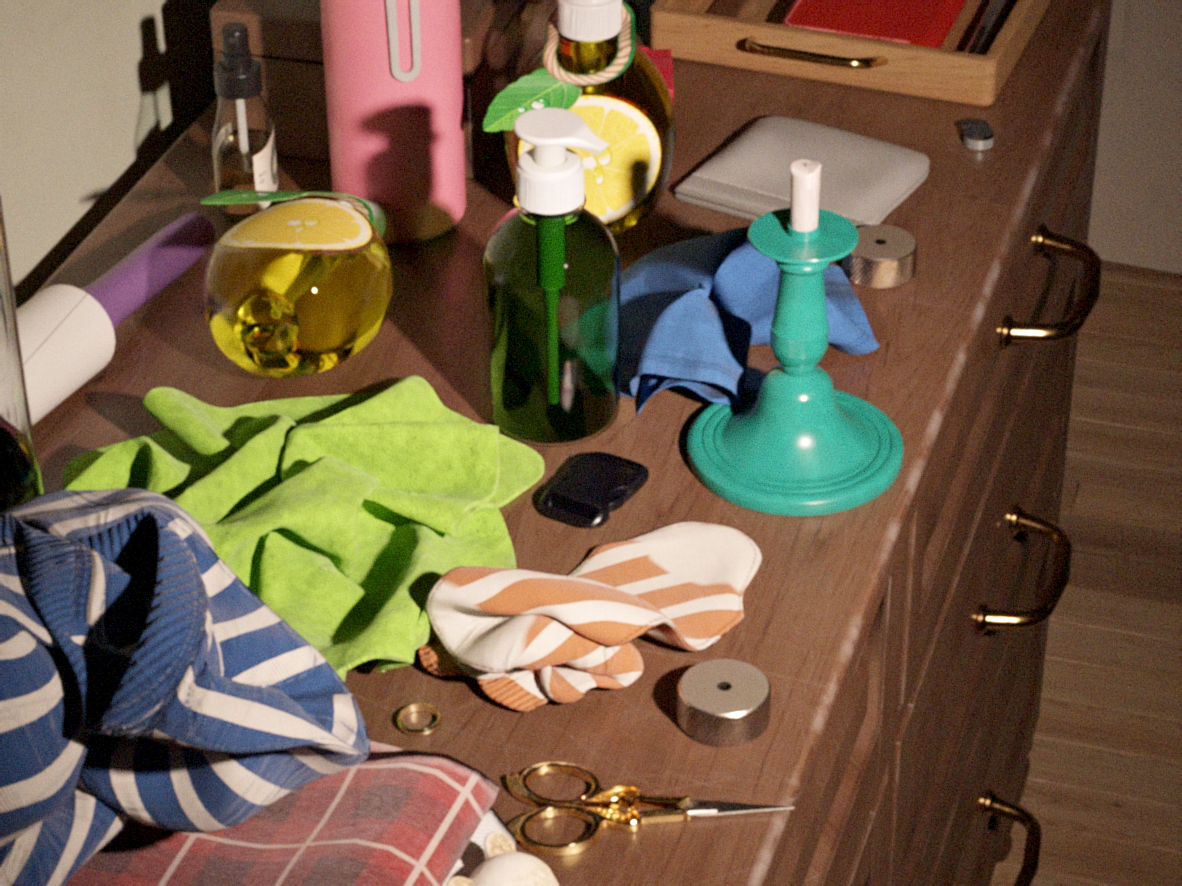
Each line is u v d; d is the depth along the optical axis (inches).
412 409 54.12
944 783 70.32
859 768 56.63
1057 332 66.57
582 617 46.65
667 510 52.09
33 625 37.30
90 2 61.55
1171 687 101.75
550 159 51.38
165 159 63.47
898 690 60.09
